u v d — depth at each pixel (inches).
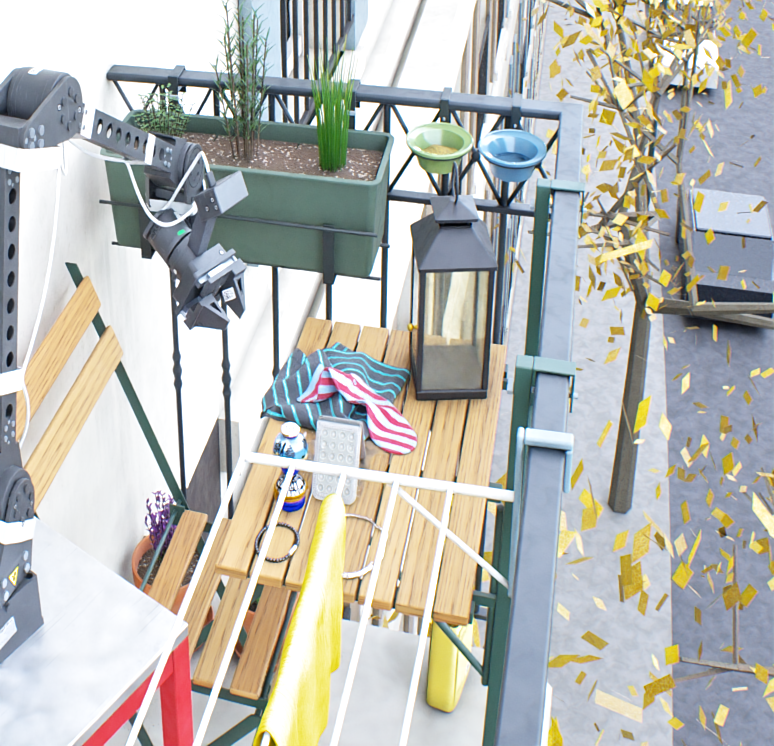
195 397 117.17
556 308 58.95
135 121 83.82
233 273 70.21
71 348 78.97
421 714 92.06
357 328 79.99
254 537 65.05
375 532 64.33
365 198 76.51
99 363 81.21
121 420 97.71
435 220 69.68
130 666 57.50
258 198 79.57
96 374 80.59
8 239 55.51
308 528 65.17
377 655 97.43
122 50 91.66
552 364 55.04
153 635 58.98
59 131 56.44
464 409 71.94
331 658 54.03
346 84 83.07
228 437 97.14
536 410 52.76
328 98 77.17
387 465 68.97
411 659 96.66
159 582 80.01
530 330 72.21
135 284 98.40
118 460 97.76
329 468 55.57
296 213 78.93
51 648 58.90
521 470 51.47
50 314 82.62
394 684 94.79
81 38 84.05
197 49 109.36
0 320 56.05
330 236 77.98
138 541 104.17
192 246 70.13
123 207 84.05
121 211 84.26
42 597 61.79
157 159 67.66
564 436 50.45
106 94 89.27
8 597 57.78
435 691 91.61
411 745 89.81
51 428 75.00
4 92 57.06
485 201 81.83
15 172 55.31
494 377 74.12
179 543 82.85
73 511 89.32
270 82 84.51
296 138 83.78
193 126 86.59
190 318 69.57
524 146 77.10
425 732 90.62
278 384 74.95
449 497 52.84
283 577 62.69
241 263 70.97
